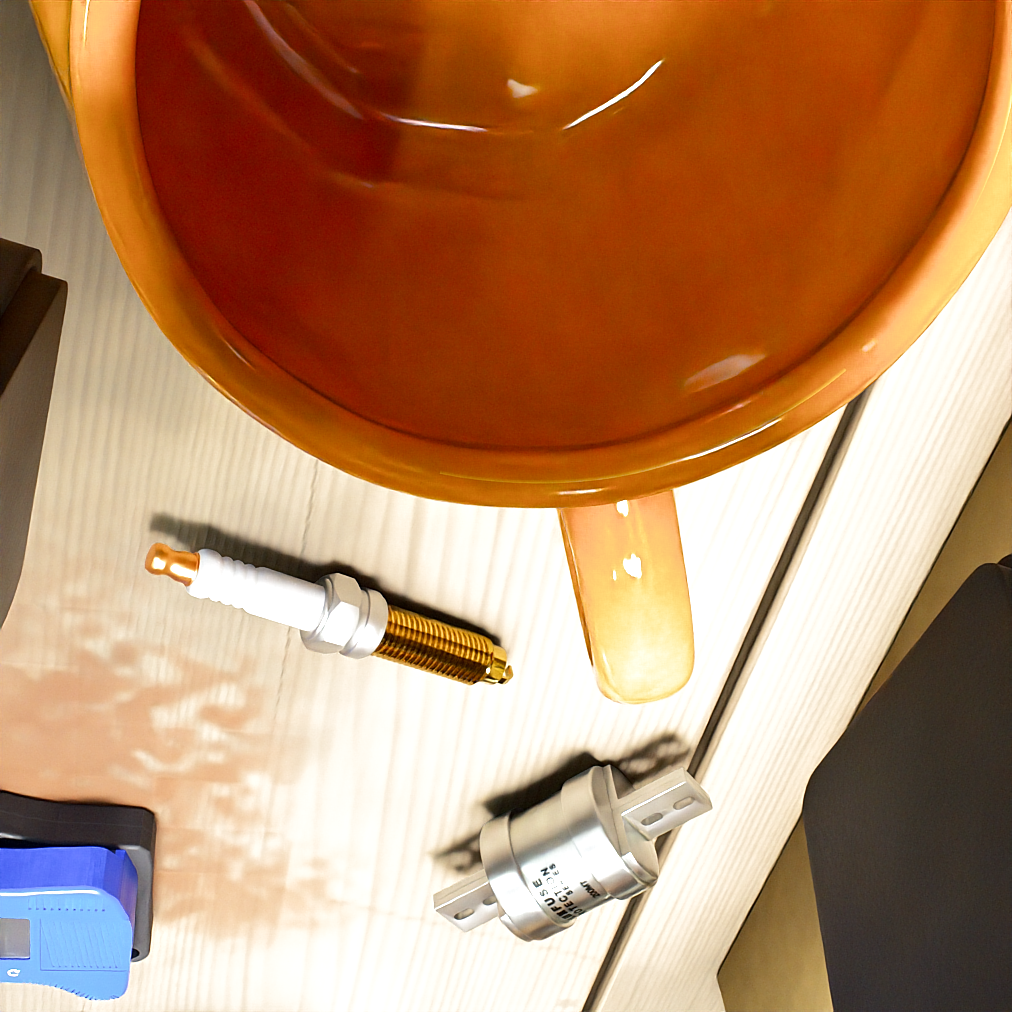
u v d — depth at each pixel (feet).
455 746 0.993
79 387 0.768
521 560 0.887
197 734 0.954
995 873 0.281
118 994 0.993
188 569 0.807
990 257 0.783
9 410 0.254
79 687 0.911
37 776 0.960
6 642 0.881
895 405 0.843
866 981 0.317
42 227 0.706
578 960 1.184
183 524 0.837
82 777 0.966
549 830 0.976
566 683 0.965
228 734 0.958
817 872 0.354
